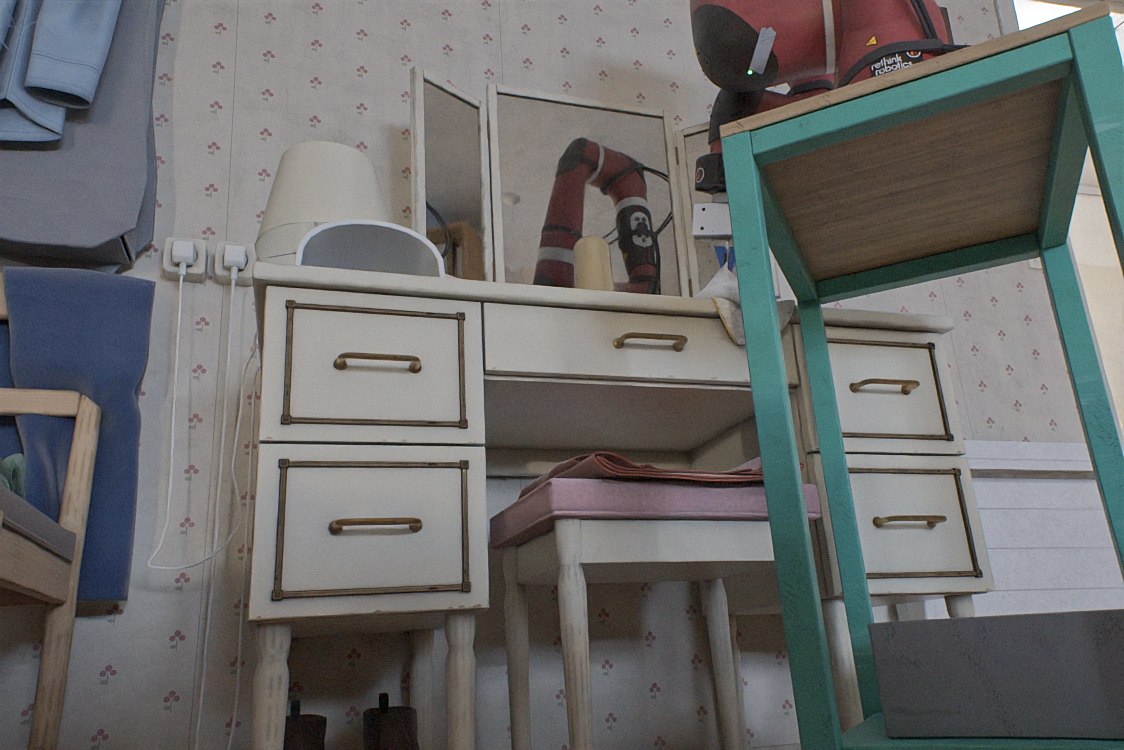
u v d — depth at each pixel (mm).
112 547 1286
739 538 1145
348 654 1419
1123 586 1804
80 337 1331
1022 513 1791
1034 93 898
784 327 1350
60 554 1146
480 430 1145
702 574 1288
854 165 1003
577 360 1221
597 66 1956
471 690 1074
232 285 1489
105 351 1336
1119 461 1085
